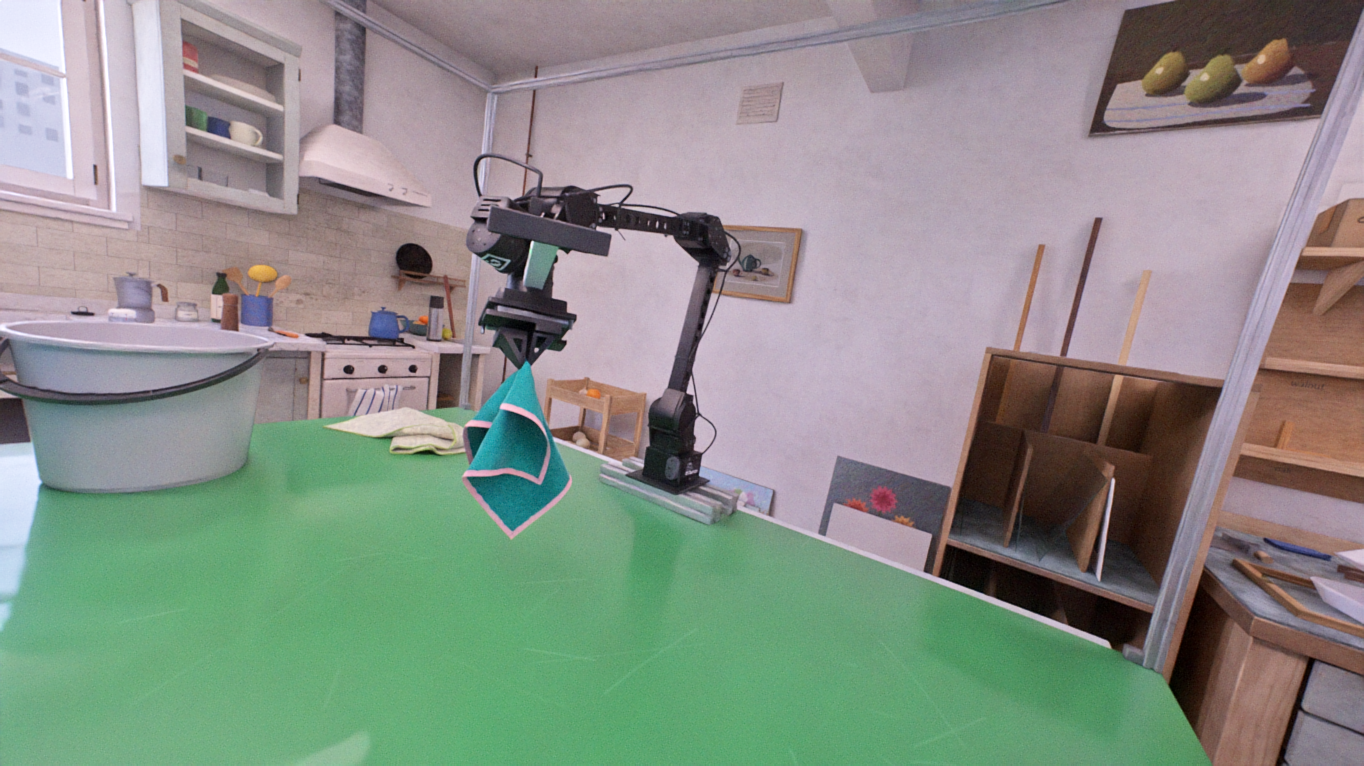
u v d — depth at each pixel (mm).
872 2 1513
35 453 775
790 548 951
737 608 724
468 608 631
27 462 857
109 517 725
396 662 528
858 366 2127
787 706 549
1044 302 1774
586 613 658
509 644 578
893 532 2004
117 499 775
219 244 2327
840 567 903
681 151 2548
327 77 2535
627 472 1121
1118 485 1532
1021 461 1413
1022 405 1790
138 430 780
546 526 886
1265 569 1174
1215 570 1149
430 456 1136
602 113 2813
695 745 481
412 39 2815
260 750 422
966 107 1878
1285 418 1481
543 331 590
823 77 2155
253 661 507
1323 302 1413
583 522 925
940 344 1956
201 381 802
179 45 1927
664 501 1054
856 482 2117
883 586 856
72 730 425
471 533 819
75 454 763
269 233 2462
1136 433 1630
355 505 853
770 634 674
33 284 1960
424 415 1329
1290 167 1474
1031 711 605
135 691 464
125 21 2020
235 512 778
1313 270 1458
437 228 3136
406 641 559
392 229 2917
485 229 577
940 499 1952
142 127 2060
